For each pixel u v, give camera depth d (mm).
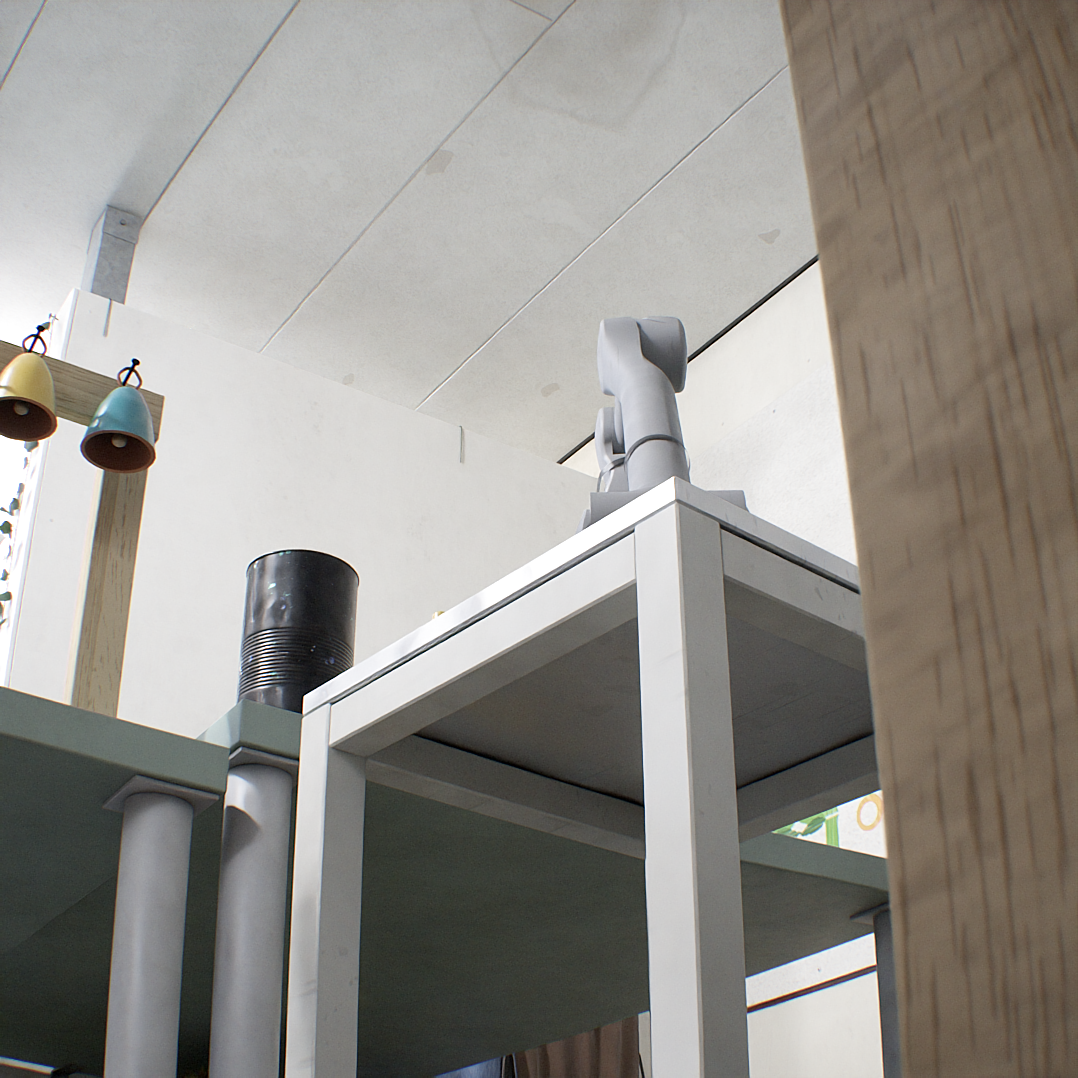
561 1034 1949
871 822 2699
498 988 1739
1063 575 138
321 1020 923
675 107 2914
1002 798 137
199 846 1328
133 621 2729
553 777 1138
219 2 2659
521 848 1325
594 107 2914
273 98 2875
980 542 149
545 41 2768
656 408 1235
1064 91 154
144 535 2816
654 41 2768
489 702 1026
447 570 3195
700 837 729
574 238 3240
